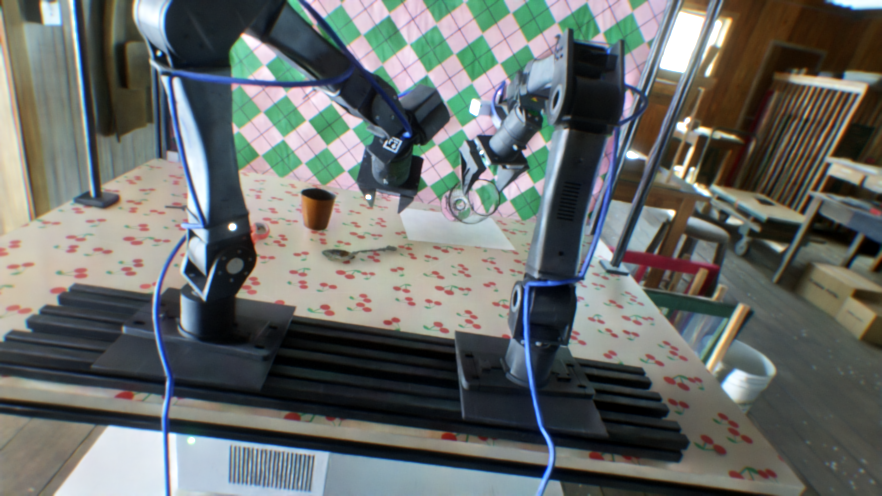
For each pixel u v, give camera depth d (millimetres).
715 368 2004
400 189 818
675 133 5841
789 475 699
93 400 594
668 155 7332
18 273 777
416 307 913
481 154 971
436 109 747
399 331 761
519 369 669
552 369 720
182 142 499
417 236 1215
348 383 636
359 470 1346
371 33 1257
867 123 6137
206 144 525
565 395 681
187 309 616
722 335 1958
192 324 623
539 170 1419
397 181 800
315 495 1218
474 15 1244
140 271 846
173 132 1353
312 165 1400
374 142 723
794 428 2299
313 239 1089
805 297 3842
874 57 6201
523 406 649
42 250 847
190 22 461
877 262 4820
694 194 2355
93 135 992
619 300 1108
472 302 970
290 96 1319
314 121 1348
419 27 1253
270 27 518
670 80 2152
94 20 1596
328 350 687
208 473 1179
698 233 2661
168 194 1157
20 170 1403
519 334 653
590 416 657
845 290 3543
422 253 1132
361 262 1034
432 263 1095
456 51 1279
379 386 641
